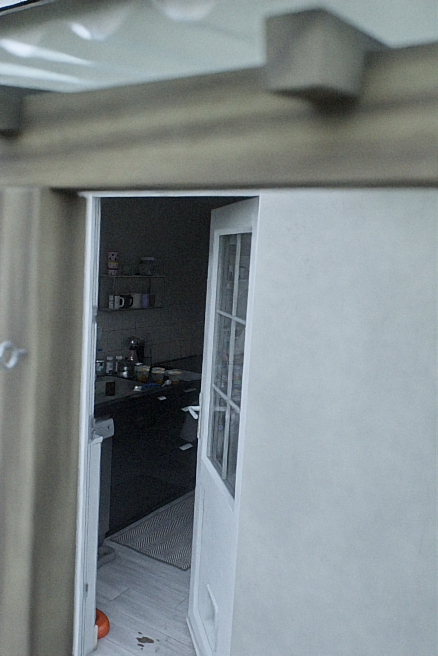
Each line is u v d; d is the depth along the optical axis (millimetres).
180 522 3925
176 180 480
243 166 445
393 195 1468
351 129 398
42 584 617
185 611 2959
